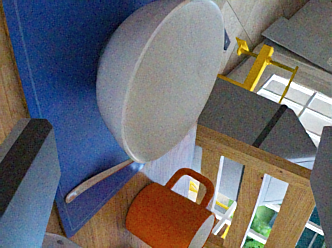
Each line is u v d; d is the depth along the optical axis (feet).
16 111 0.994
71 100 1.126
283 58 9.916
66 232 1.390
